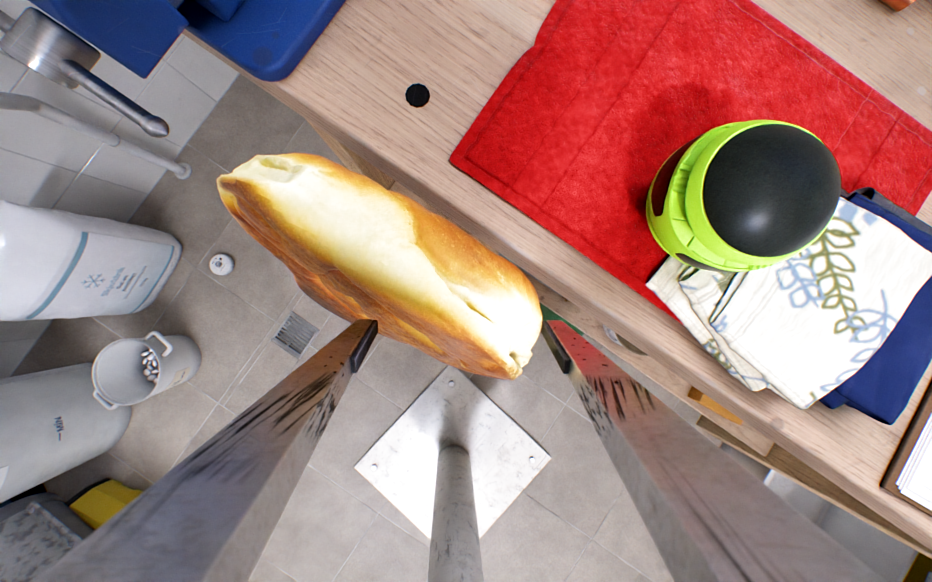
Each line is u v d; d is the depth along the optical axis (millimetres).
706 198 169
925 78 254
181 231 1092
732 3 248
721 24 247
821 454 240
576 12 244
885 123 248
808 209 154
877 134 248
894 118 249
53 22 176
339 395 101
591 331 877
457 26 243
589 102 241
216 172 1104
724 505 59
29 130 760
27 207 710
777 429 240
